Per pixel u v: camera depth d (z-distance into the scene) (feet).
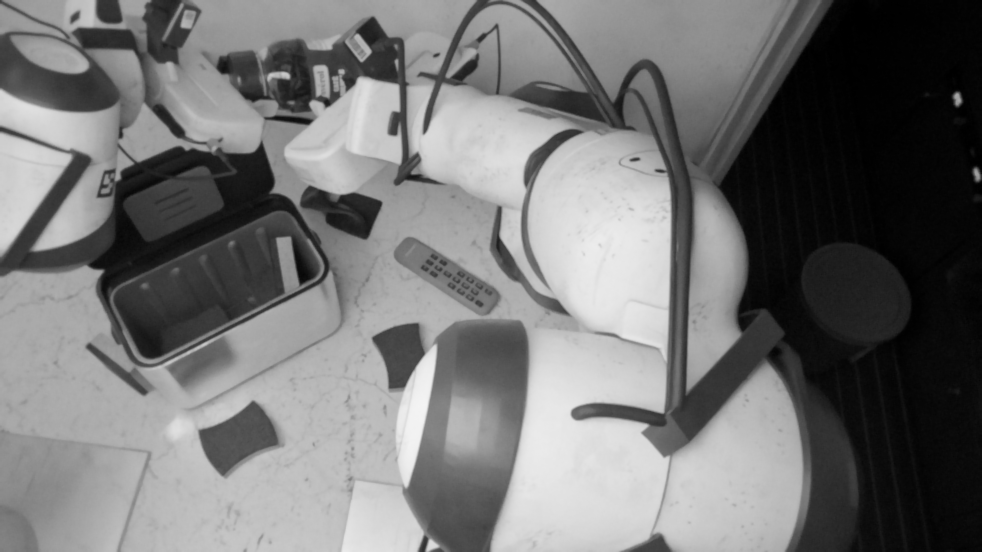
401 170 2.151
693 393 1.047
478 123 1.961
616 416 1.003
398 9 3.364
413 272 3.737
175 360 2.904
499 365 1.039
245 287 3.493
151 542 3.107
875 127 7.521
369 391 3.462
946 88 6.434
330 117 2.370
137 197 2.769
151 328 3.318
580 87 3.634
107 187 2.042
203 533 3.137
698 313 1.170
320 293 3.148
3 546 2.828
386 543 3.141
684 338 1.053
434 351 1.125
